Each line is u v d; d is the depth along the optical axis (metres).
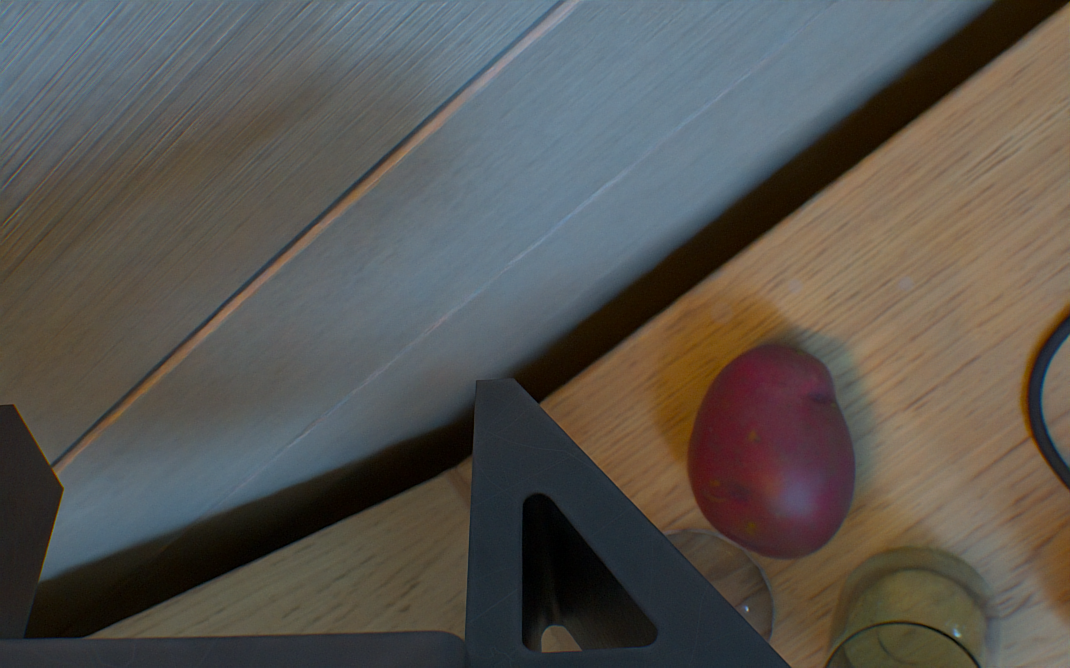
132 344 0.226
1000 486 0.493
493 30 0.200
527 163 0.283
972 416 0.495
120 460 0.289
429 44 0.190
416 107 0.210
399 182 0.237
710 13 0.266
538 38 0.215
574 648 0.562
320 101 0.184
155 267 0.200
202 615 0.384
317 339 0.306
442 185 0.257
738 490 0.468
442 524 0.540
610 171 0.342
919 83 0.598
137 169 0.166
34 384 0.212
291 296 0.260
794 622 0.531
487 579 0.108
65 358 0.210
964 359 0.494
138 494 0.332
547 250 0.386
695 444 0.487
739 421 0.468
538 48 0.219
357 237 0.252
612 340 0.762
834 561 0.522
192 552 0.476
